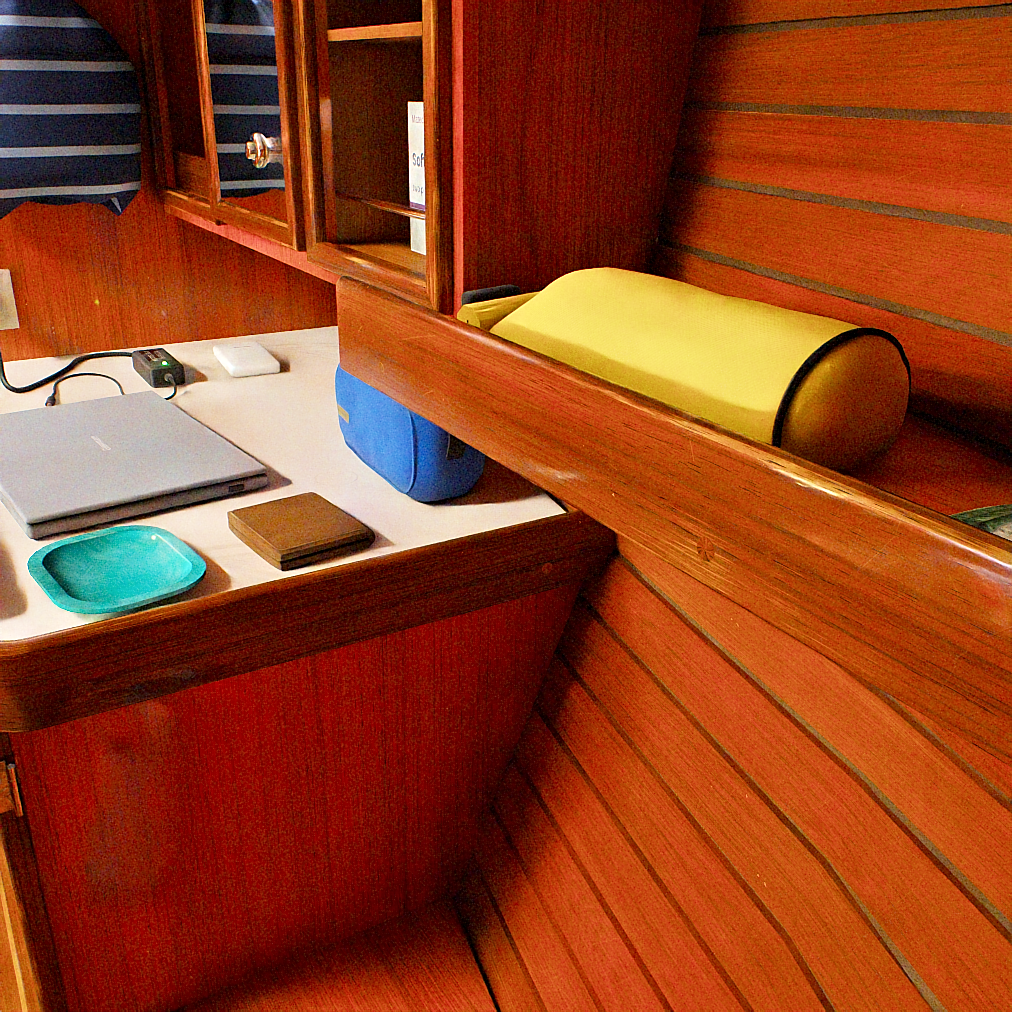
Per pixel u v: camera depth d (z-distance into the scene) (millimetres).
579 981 768
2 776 717
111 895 764
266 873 835
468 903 938
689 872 699
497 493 993
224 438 1133
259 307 1586
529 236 756
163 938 803
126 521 917
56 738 697
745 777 682
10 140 1248
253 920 845
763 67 703
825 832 610
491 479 1028
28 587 795
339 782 842
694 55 781
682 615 788
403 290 798
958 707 315
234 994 849
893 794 573
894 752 575
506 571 834
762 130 702
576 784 839
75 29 1257
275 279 1584
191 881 798
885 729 583
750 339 483
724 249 739
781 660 670
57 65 1245
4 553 851
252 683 765
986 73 533
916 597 321
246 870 823
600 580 890
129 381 1340
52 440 1049
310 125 908
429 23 683
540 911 835
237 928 839
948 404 549
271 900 847
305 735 807
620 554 884
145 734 732
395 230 1002
